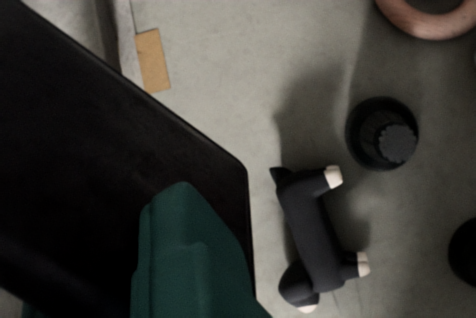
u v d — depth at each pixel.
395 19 0.307
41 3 0.373
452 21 0.296
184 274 0.075
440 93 0.325
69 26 0.370
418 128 0.330
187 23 0.359
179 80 0.365
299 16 0.341
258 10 0.346
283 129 0.352
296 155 0.352
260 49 0.349
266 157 0.357
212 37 0.356
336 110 0.343
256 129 0.357
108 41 0.377
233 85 0.357
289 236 0.360
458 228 0.331
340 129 0.343
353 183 0.346
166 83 0.367
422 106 0.329
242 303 0.080
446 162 0.329
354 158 0.339
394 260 0.345
